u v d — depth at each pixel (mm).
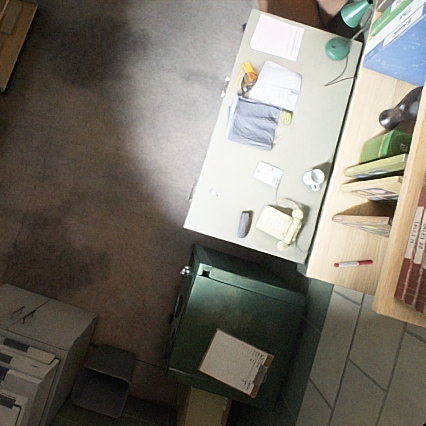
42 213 2229
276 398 1290
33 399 1322
